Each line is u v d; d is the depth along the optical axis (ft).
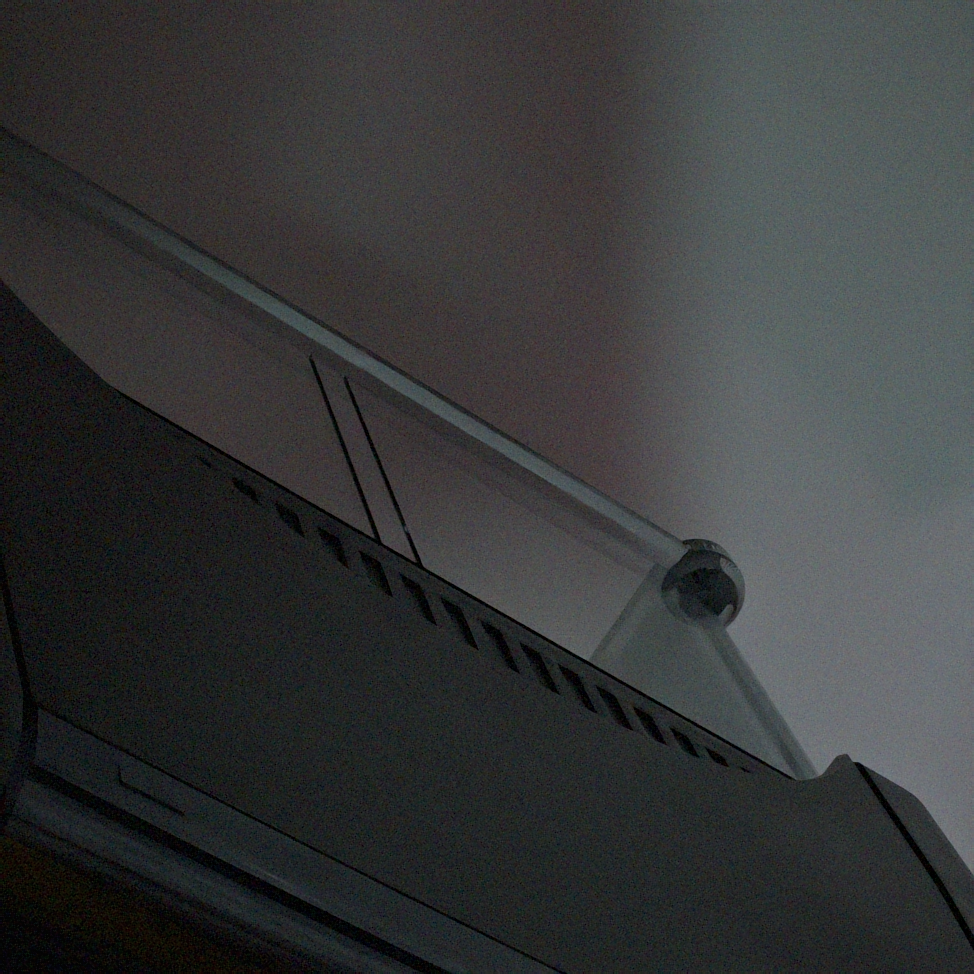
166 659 0.233
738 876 0.288
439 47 0.592
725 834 0.300
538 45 0.591
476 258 0.606
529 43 0.591
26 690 0.207
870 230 0.600
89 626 0.228
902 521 0.619
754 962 0.263
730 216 0.601
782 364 0.610
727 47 0.590
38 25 0.594
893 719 0.633
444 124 0.597
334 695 0.255
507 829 0.252
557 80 0.594
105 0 0.592
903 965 0.297
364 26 0.592
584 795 0.278
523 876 0.242
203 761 0.217
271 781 0.223
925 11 0.586
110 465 0.274
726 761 0.369
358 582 0.296
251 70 0.596
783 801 0.331
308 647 0.263
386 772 0.244
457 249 0.605
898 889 0.328
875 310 0.605
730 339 0.609
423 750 0.257
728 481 0.618
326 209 0.604
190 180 0.603
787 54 0.590
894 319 0.606
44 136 0.602
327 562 0.295
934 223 0.599
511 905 0.233
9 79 0.598
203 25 0.593
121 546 0.253
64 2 0.593
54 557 0.238
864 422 0.613
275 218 0.605
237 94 0.597
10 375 0.280
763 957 0.267
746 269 0.604
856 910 0.306
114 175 0.604
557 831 0.261
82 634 0.225
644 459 0.618
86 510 0.256
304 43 0.593
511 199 0.602
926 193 0.597
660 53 0.591
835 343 0.608
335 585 0.289
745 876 0.289
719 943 0.262
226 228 0.606
